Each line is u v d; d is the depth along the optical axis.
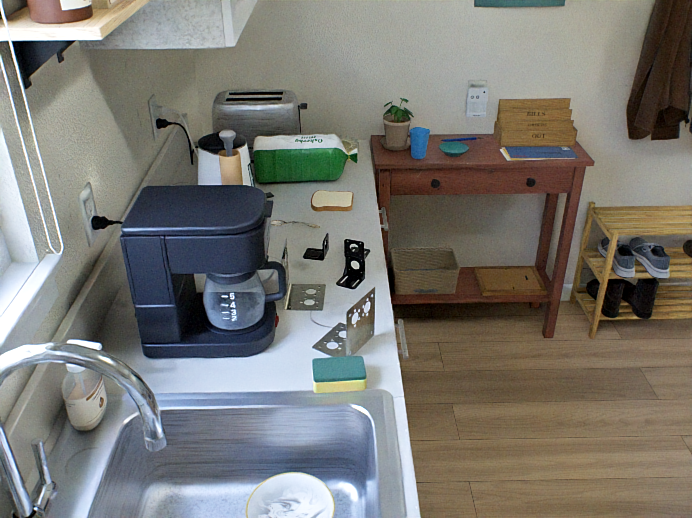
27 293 1.066
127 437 1.145
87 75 1.390
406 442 1.097
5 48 1.043
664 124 2.521
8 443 0.817
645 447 2.287
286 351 1.299
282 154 1.906
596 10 2.401
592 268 2.765
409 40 2.441
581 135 2.643
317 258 1.588
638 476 2.180
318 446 1.211
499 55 2.476
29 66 1.097
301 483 1.191
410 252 2.827
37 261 1.148
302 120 2.586
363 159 2.117
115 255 1.461
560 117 2.524
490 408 2.451
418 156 2.388
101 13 1.058
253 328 1.297
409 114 2.444
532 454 2.262
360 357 1.233
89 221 1.376
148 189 1.265
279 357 1.284
